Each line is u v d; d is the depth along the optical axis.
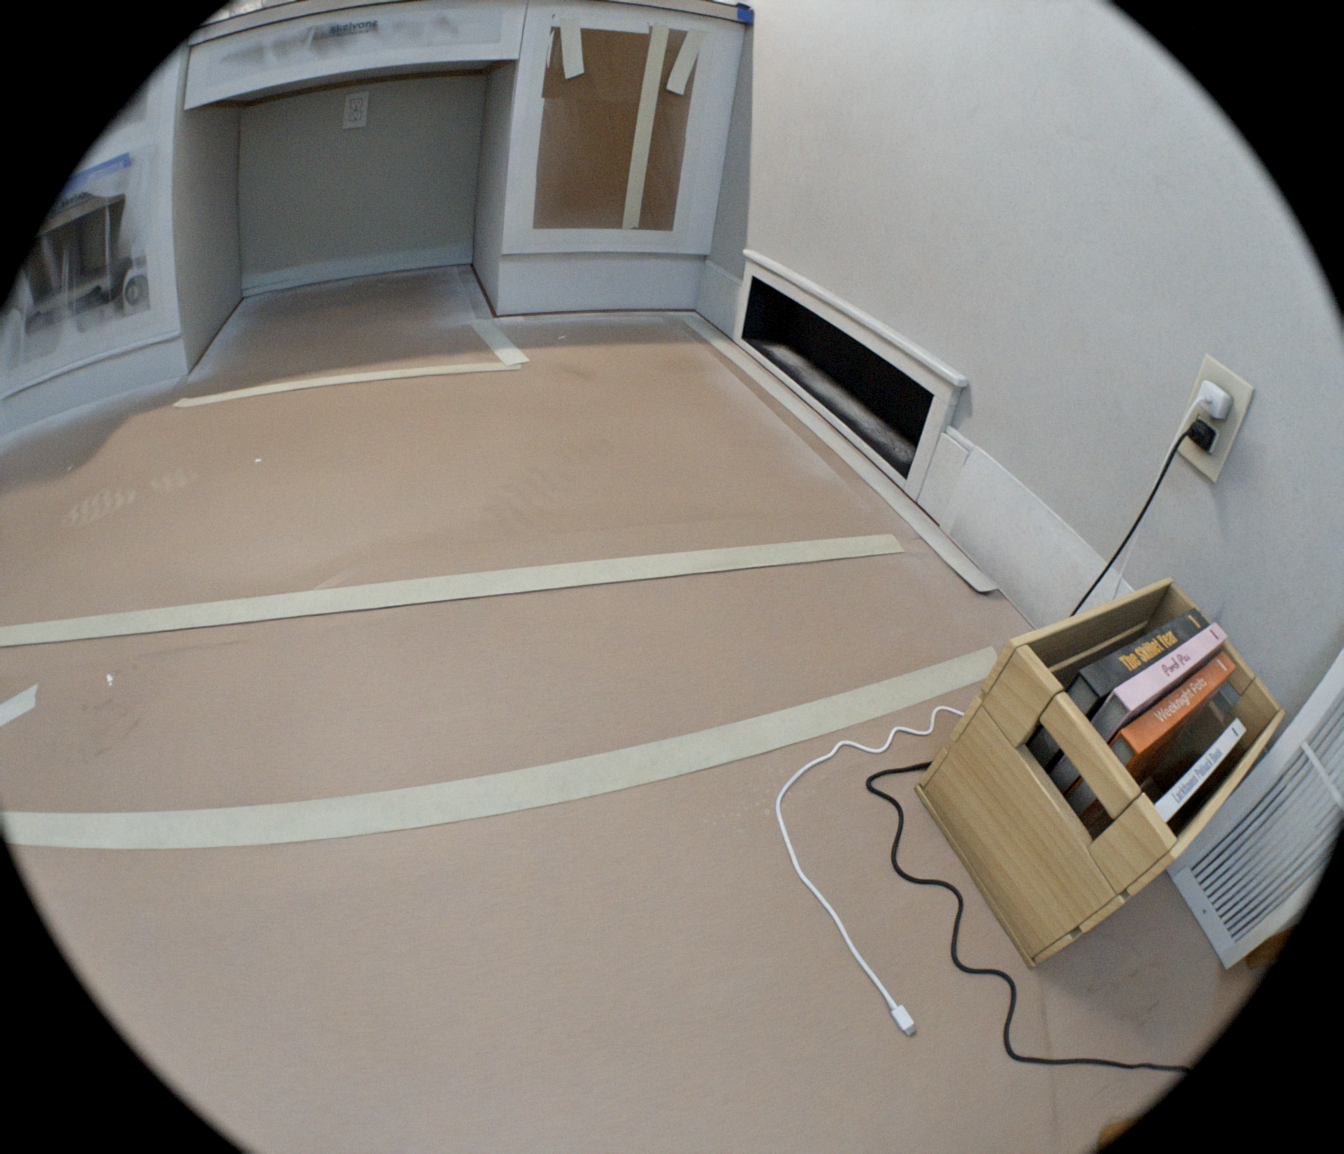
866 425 1.075
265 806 0.440
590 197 1.235
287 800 0.453
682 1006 0.382
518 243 1.247
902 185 0.824
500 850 0.461
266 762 0.475
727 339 1.372
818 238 1.048
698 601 0.712
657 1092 0.327
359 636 0.606
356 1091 0.283
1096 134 0.489
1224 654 0.441
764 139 1.117
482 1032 0.344
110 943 0.289
